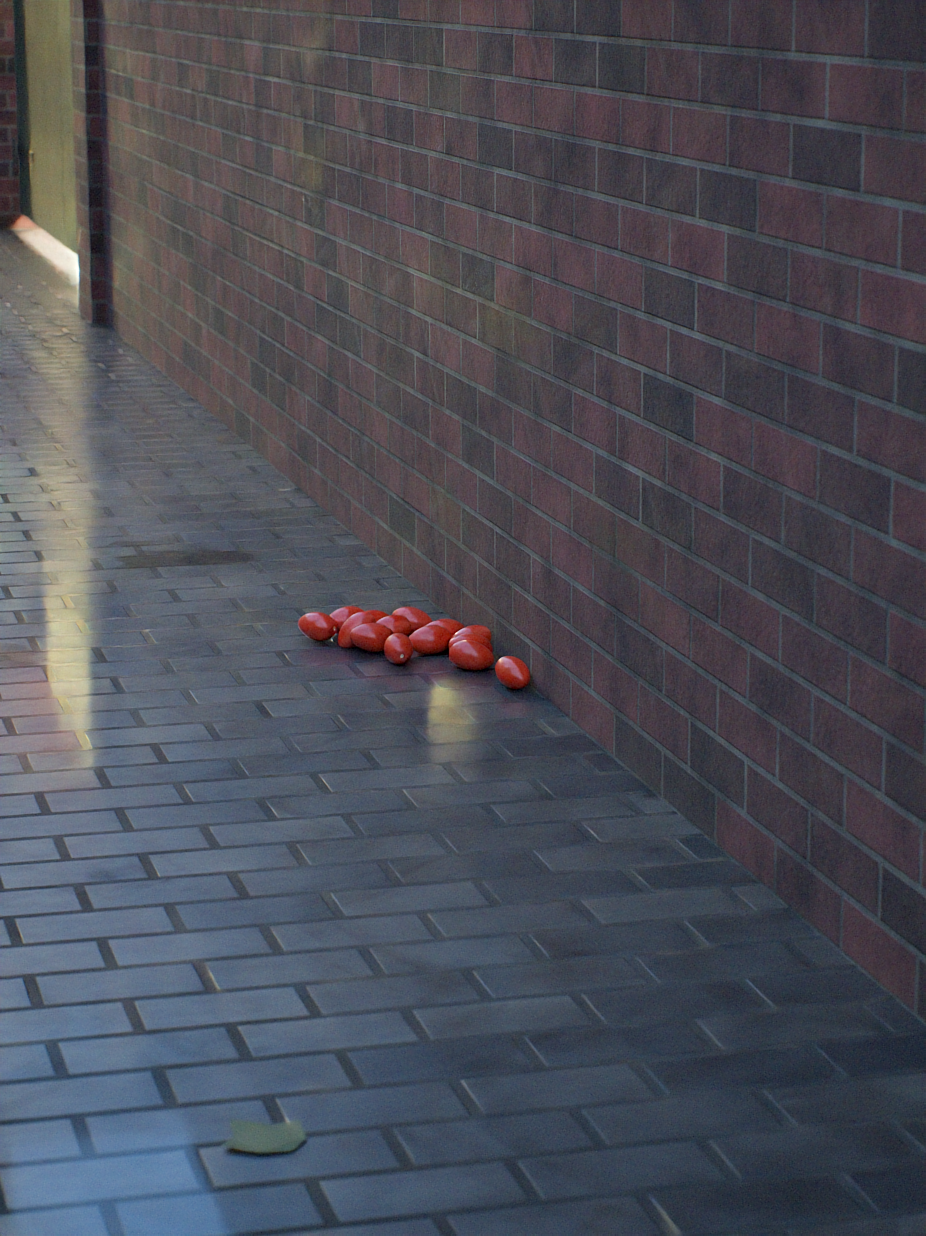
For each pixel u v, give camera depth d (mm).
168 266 8209
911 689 3248
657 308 4035
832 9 3359
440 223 5183
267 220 6750
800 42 3461
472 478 5067
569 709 4566
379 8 5544
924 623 3203
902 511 3244
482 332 4947
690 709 3995
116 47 8956
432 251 5251
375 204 5670
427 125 5235
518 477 4778
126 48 8754
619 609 4284
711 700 3908
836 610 3452
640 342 4116
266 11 6620
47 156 11787
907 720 3264
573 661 4530
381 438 5734
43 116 11843
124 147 8911
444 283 5180
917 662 3227
